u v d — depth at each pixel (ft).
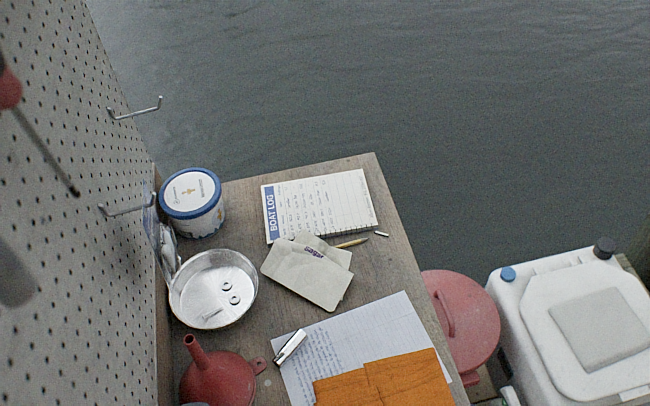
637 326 4.254
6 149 1.392
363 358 2.702
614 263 4.834
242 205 3.414
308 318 2.873
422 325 2.793
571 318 4.350
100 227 2.030
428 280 4.861
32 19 1.734
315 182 3.444
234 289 2.976
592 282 4.578
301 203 3.341
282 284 2.967
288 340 2.728
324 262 2.952
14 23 1.585
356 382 2.609
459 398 2.538
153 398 2.249
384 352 2.714
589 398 3.955
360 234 3.202
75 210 1.806
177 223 3.130
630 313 4.336
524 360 4.456
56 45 1.921
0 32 1.478
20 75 1.564
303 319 2.872
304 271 2.949
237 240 3.240
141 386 2.124
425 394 2.530
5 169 1.366
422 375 2.583
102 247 2.007
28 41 1.669
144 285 2.482
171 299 2.859
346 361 2.698
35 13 1.769
